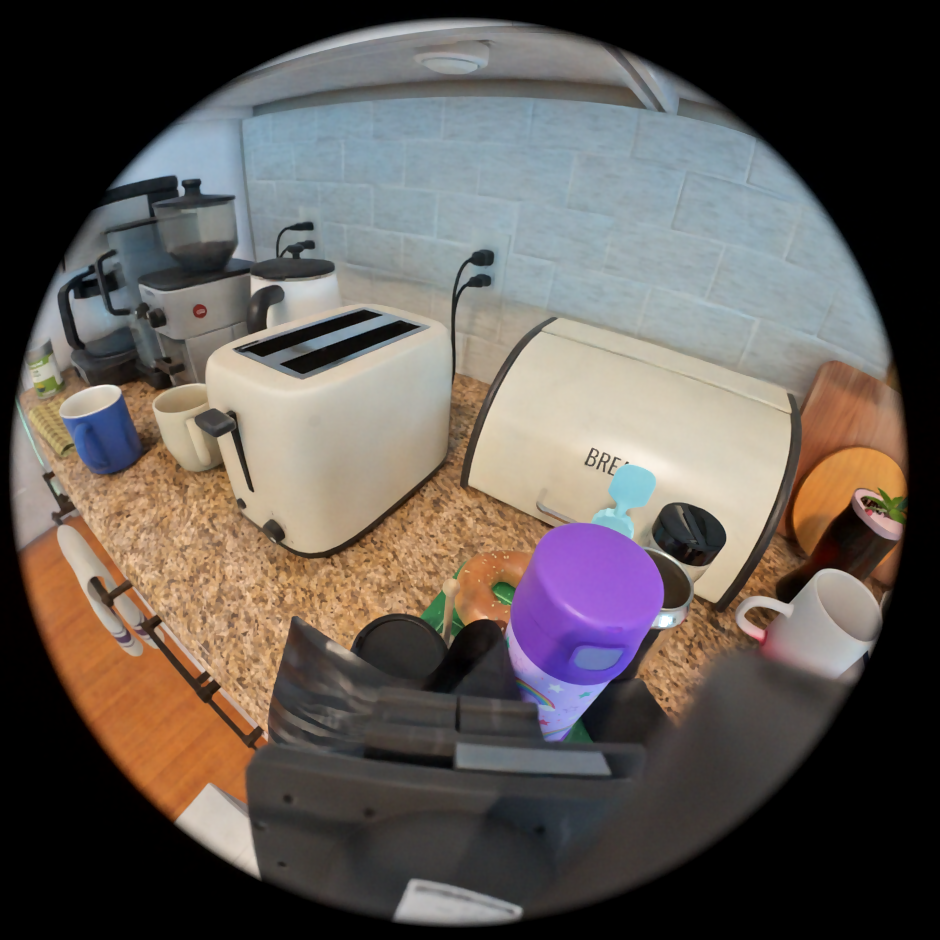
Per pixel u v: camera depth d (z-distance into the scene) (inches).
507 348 28.25
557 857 3.28
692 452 15.42
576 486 17.15
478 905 2.28
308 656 8.08
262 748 3.39
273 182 31.88
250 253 37.98
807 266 16.49
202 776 35.37
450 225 25.78
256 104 27.96
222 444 14.54
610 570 7.26
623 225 20.42
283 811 3.24
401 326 17.80
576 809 3.25
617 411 16.77
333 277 20.96
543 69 16.28
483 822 3.14
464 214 24.89
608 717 11.94
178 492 18.23
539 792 3.28
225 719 19.73
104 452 17.81
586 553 7.55
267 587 14.79
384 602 14.82
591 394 17.37
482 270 26.11
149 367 24.60
